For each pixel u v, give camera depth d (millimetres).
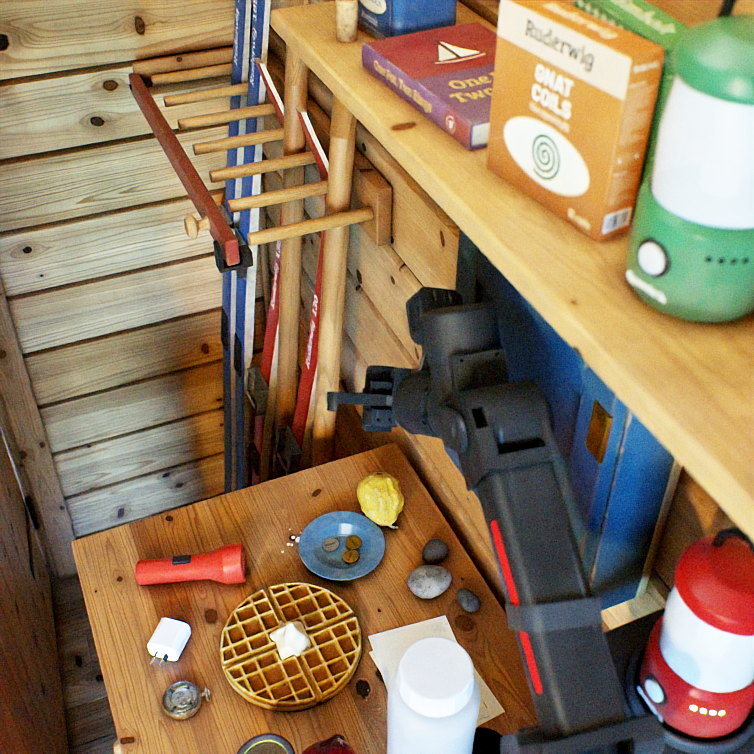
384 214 1306
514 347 883
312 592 1254
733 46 484
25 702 1579
